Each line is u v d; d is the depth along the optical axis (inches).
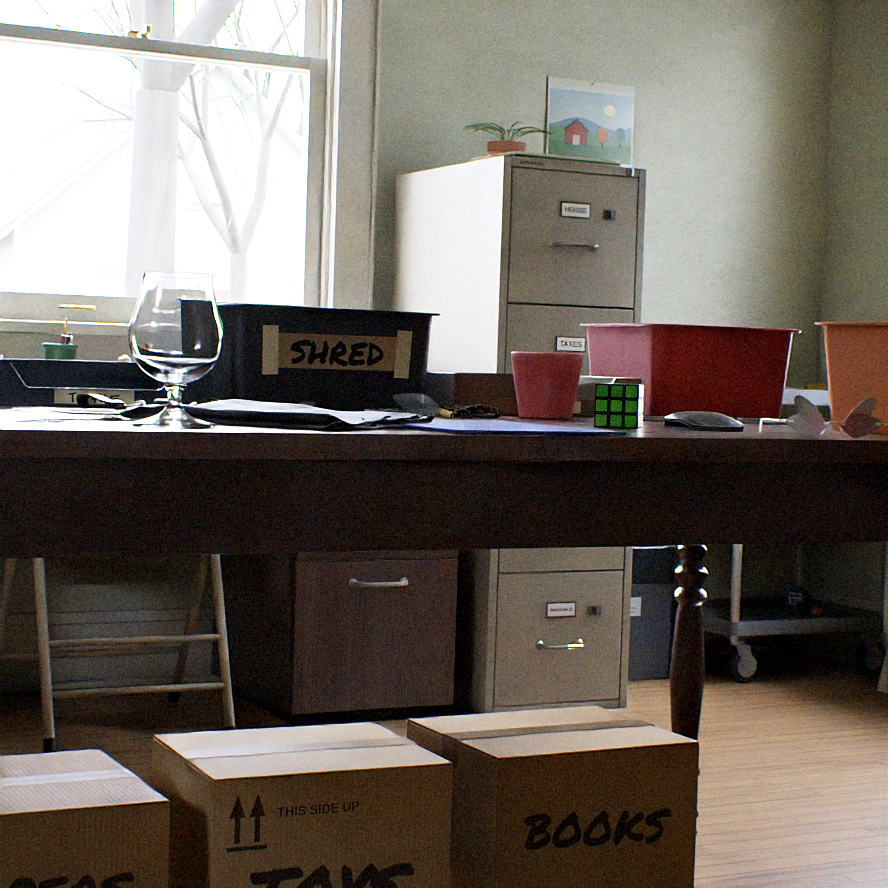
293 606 160.22
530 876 105.67
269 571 165.45
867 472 90.29
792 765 151.87
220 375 102.76
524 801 105.21
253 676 168.90
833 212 212.01
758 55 207.98
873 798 140.99
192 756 101.68
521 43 194.19
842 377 97.11
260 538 76.05
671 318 204.62
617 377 114.81
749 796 140.30
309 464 76.86
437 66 189.91
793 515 88.39
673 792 110.06
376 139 185.97
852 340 96.19
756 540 87.48
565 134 196.95
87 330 172.40
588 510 83.16
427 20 189.11
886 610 187.81
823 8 211.71
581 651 172.38
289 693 160.89
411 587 164.84
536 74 195.21
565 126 196.90
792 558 214.04
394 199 188.53
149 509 73.83
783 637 209.31
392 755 103.89
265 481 76.01
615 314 172.03
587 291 170.52
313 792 99.13
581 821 107.09
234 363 100.97
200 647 180.94
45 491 71.87
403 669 164.93
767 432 93.00
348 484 77.72
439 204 177.60
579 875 107.25
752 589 211.36
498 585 167.98
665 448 81.85
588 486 83.09
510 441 78.27
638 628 190.15
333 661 161.77
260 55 182.78
